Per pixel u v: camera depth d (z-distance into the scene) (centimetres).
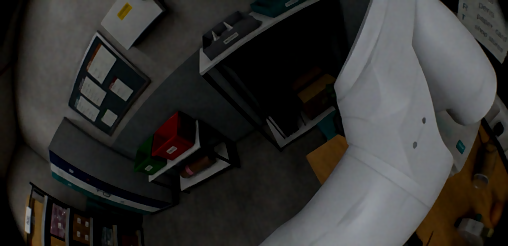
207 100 134.1
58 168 57.9
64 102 68.0
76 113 81.9
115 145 125.9
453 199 12.2
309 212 6.5
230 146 187.2
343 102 6.9
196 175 166.2
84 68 66.4
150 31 79.3
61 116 71.5
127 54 81.3
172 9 76.1
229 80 124.8
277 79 143.8
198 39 96.9
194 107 134.1
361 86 5.0
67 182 73.2
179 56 99.8
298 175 128.7
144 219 188.1
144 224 181.3
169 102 121.3
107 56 72.9
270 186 135.4
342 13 72.9
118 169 122.2
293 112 159.6
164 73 103.5
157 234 157.6
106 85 85.2
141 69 93.4
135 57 85.7
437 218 13.6
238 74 86.0
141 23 65.6
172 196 173.6
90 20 50.1
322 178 41.1
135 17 61.4
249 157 165.1
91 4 43.4
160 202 151.3
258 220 120.4
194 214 153.8
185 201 171.4
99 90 83.9
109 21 53.8
